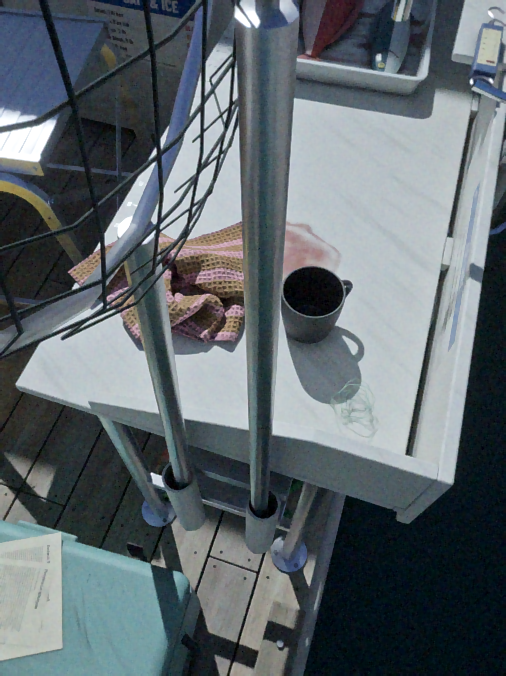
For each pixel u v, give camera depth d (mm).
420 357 828
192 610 1285
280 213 289
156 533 1566
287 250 925
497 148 865
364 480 673
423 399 813
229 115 255
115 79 1720
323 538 1602
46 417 1734
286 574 1516
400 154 1043
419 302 877
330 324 785
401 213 970
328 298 836
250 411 511
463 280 766
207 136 1062
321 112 1100
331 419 778
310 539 1563
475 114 1116
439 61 1186
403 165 1029
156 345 454
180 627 1164
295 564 1518
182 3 1795
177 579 1140
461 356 681
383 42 1159
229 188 995
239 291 844
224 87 1135
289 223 955
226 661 1413
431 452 665
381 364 822
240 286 847
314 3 1206
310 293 848
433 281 898
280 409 784
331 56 1184
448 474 608
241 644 1432
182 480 795
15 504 1601
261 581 1507
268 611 1471
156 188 353
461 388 660
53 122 1342
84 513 1591
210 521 1583
